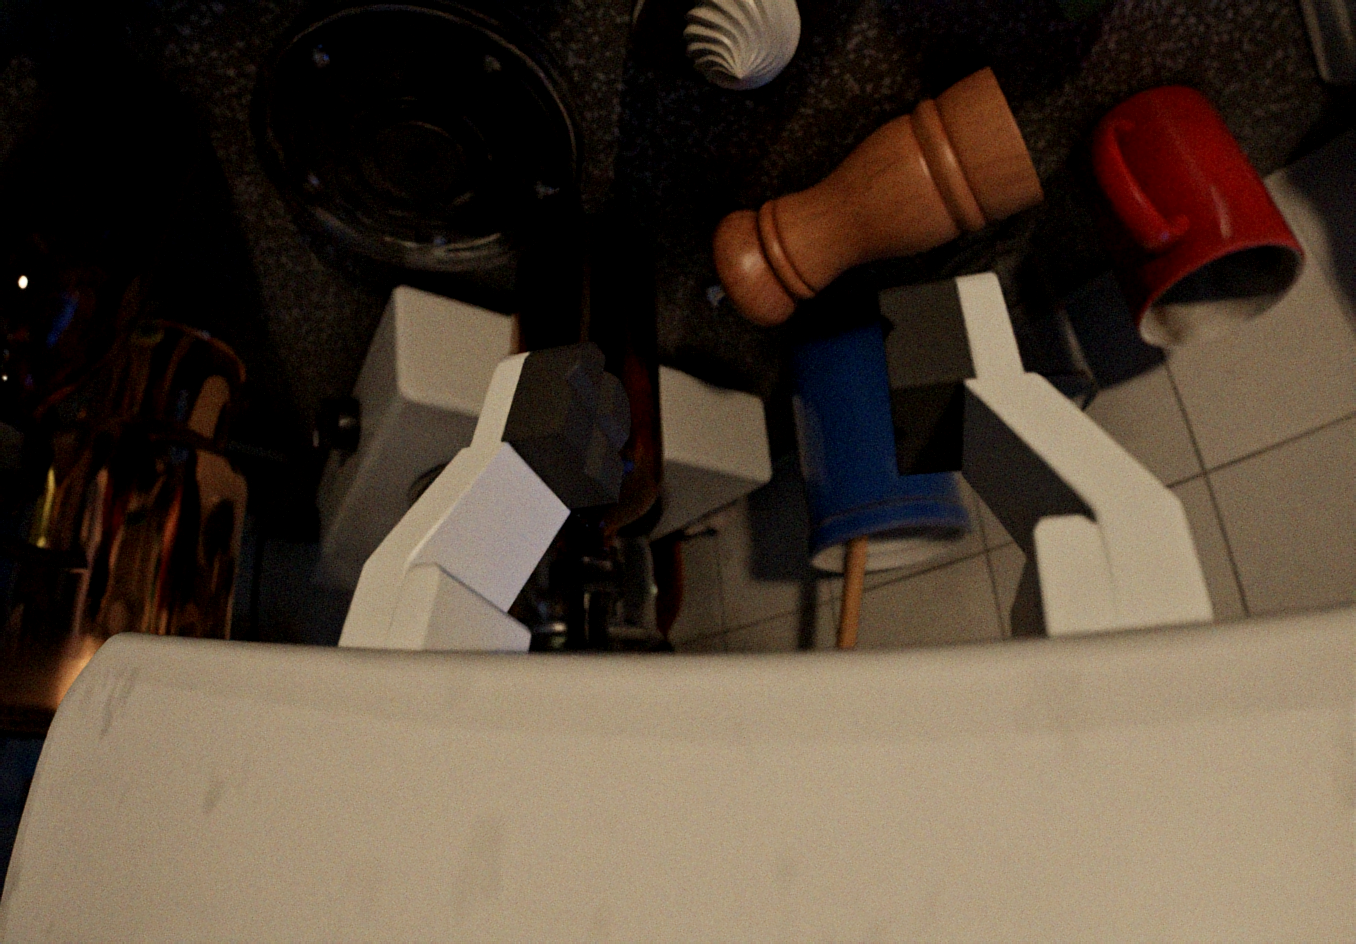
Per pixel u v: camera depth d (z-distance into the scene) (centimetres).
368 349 39.5
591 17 21.9
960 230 26.3
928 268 37.1
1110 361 37.5
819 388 39.8
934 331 7.0
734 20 16.7
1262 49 22.8
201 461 27.9
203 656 6.8
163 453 26.2
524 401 8.5
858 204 26.2
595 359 9.1
